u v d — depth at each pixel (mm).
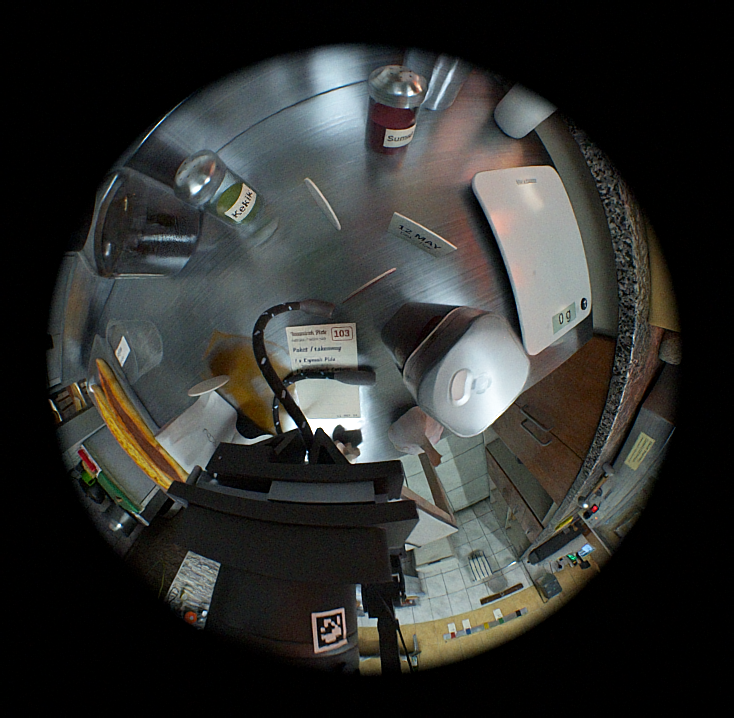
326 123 104
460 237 151
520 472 902
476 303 173
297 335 177
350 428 218
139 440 211
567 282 145
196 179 60
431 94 72
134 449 225
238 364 186
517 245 135
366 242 153
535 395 473
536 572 695
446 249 130
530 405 517
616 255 105
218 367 187
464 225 146
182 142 63
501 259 157
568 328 165
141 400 204
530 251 136
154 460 230
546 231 127
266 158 115
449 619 692
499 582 813
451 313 78
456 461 1466
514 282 148
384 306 173
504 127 88
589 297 150
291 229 146
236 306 167
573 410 311
